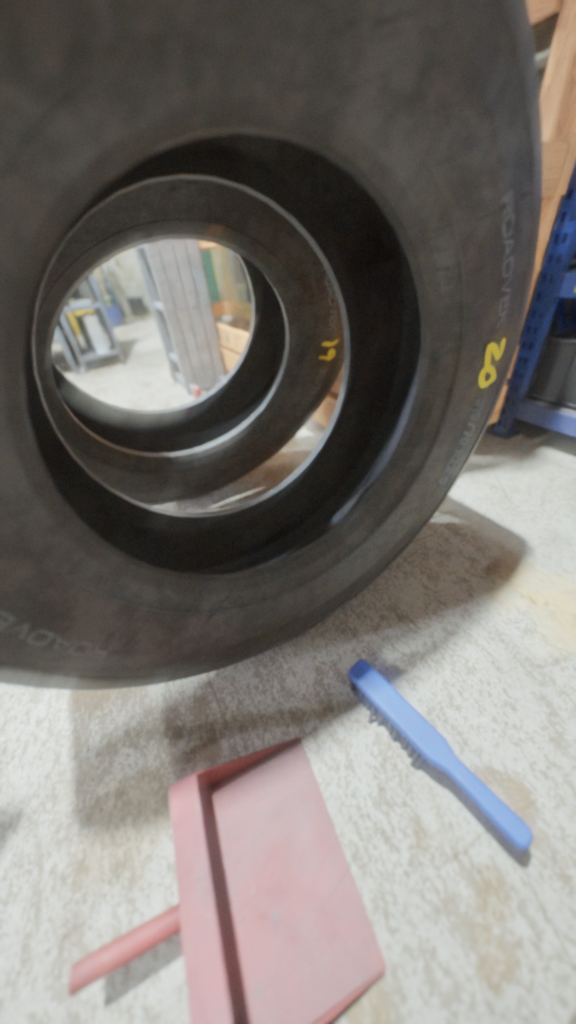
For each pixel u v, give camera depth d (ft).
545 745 1.821
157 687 2.270
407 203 1.297
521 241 1.568
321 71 0.931
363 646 2.359
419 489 2.216
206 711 2.121
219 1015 1.131
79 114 0.757
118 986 1.342
